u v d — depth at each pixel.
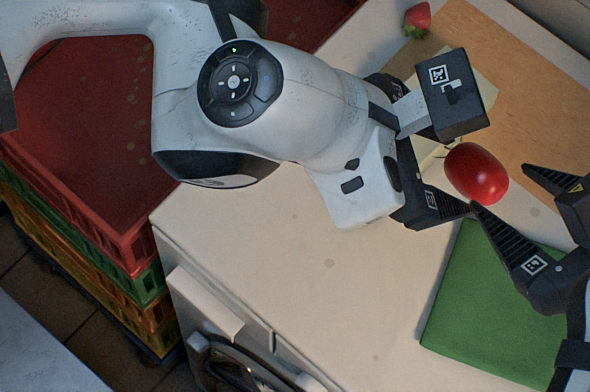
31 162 1.554
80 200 1.530
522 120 1.447
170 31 0.916
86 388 1.436
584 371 0.711
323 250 1.371
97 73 1.774
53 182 1.541
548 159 1.424
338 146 0.897
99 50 1.792
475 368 1.309
